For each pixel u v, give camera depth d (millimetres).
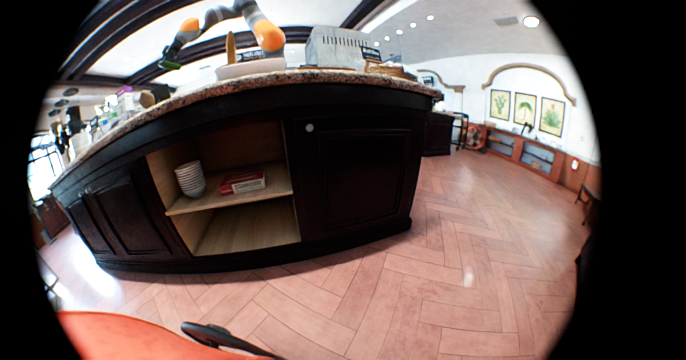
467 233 837
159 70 2983
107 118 316
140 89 3545
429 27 2187
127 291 461
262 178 706
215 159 1038
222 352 126
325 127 601
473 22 1159
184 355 74
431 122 2333
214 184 832
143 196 498
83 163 256
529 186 1190
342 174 709
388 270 742
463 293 488
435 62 4308
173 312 478
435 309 479
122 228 504
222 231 945
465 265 626
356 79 480
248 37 3346
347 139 643
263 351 198
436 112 2191
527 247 482
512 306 270
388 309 548
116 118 327
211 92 389
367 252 878
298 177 667
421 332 408
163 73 3345
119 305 345
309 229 800
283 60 451
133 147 384
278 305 618
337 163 680
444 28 1955
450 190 1421
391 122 653
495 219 865
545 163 1382
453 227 928
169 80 4502
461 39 2077
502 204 1011
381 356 366
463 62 3100
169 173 637
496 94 2474
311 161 649
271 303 626
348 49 837
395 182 807
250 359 115
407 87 528
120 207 462
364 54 459
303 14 2789
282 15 2723
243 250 795
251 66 432
